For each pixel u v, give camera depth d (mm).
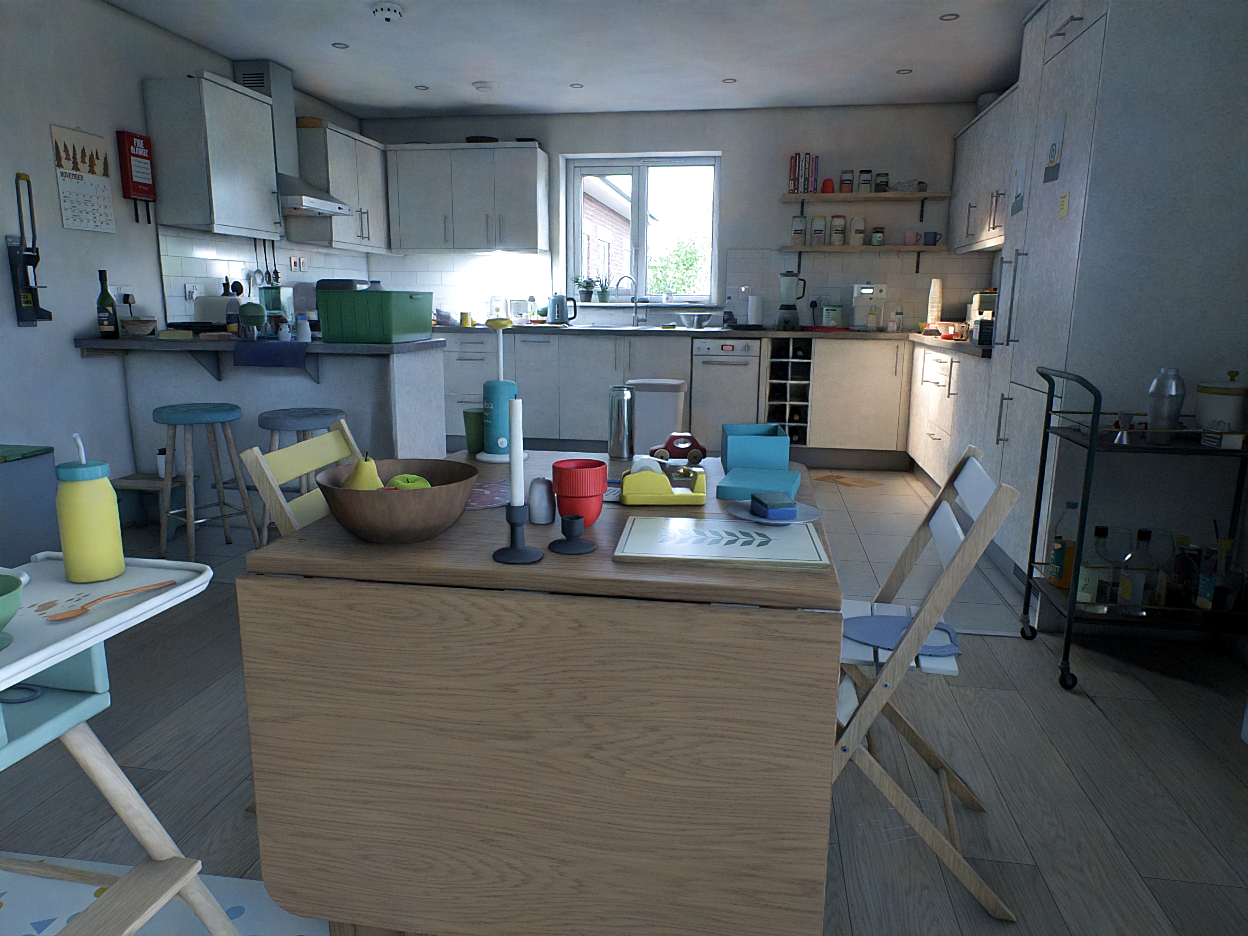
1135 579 2359
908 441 5351
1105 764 2030
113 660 2560
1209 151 2484
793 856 1072
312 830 1186
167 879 1182
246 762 2005
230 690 2372
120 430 3972
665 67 4741
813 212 5790
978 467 1603
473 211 5851
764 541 1196
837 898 1565
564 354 5666
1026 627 2764
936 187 5631
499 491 1530
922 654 1530
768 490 1465
